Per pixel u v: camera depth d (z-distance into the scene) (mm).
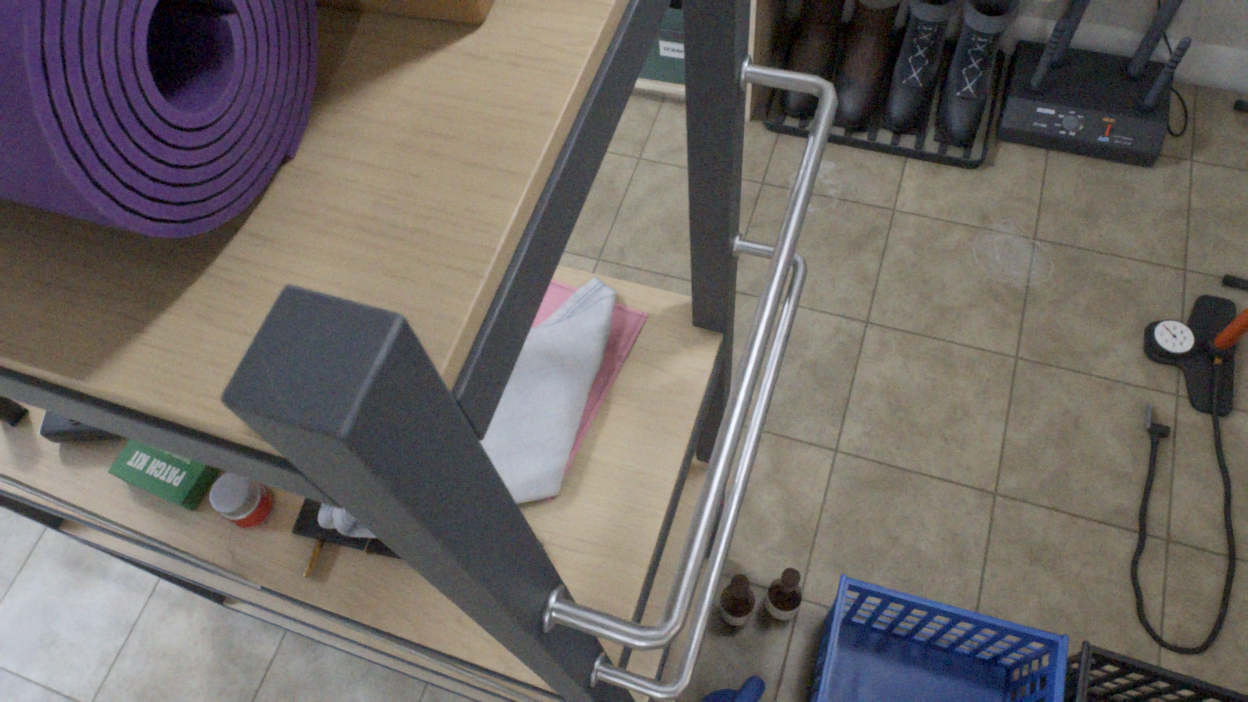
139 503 851
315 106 308
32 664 1738
